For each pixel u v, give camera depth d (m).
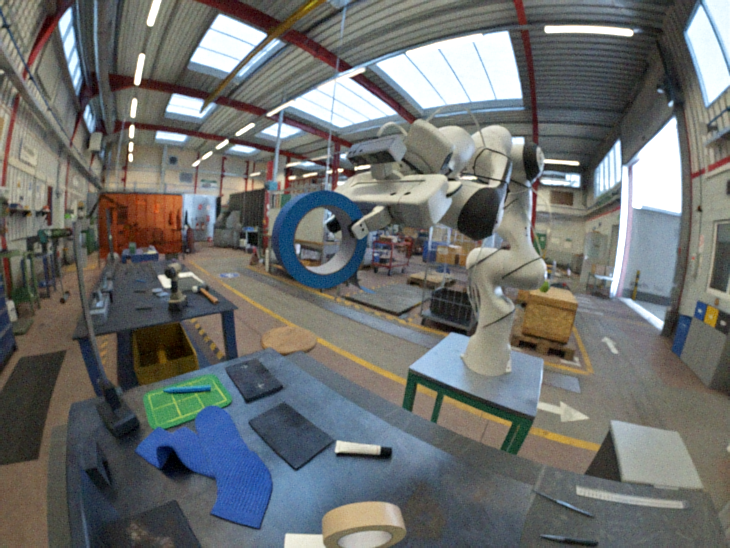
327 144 14.125
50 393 0.773
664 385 1.250
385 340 2.679
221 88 5.834
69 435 0.180
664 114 2.078
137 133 9.434
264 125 10.918
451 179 0.283
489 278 0.673
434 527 0.208
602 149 7.224
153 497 0.175
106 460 0.184
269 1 3.345
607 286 6.656
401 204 0.257
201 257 6.947
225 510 0.198
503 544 0.163
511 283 0.635
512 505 0.219
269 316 3.061
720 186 1.044
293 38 4.391
